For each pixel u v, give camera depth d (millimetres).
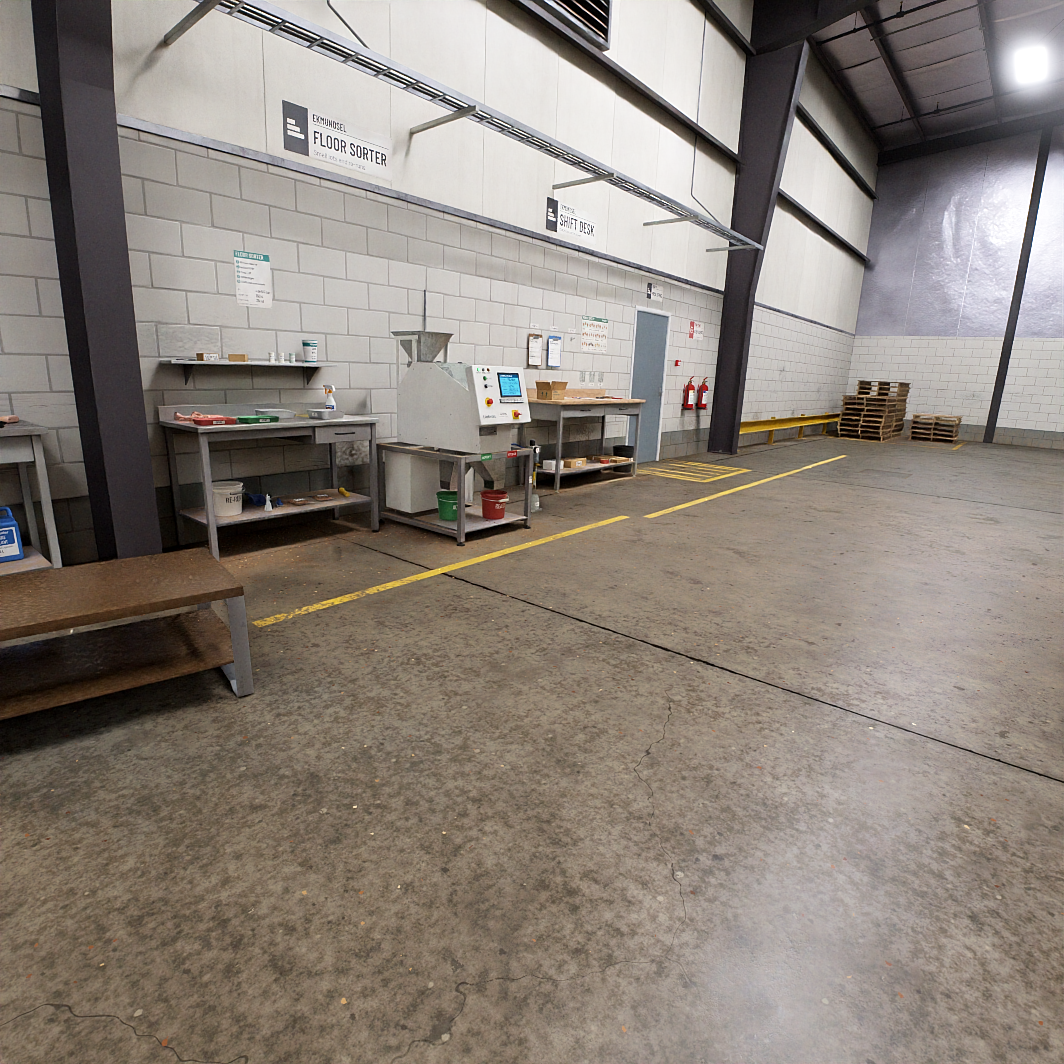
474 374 4140
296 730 2081
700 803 1787
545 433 6980
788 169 10905
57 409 3449
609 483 7082
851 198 14149
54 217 3231
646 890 1472
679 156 7999
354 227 4661
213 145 3773
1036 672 2664
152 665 2151
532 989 1216
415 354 4620
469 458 4244
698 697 2392
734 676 2571
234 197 3952
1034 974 1247
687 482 7342
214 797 1735
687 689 2452
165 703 2207
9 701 1874
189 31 3535
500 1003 1185
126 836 1568
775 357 12170
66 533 3608
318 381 4697
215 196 3861
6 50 2929
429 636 2865
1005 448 13681
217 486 4008
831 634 3030
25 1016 1097
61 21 2737
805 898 1454
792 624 3143
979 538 5102
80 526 3657
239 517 3897
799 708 2328
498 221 5766
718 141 8408
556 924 1371
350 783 1824
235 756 1925
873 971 1263
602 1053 1096
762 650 2828
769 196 9169
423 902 1417
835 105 12200
